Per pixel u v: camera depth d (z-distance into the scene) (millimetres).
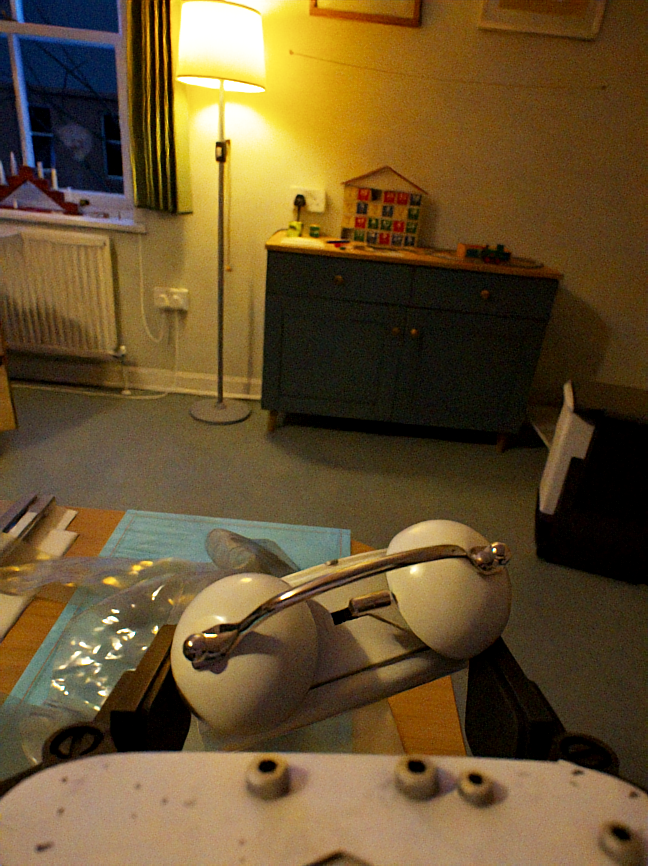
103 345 2531
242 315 2548
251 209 2350
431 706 373
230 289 2498
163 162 2212
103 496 1852
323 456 2254
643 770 1152
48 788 78
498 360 2205
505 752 122
